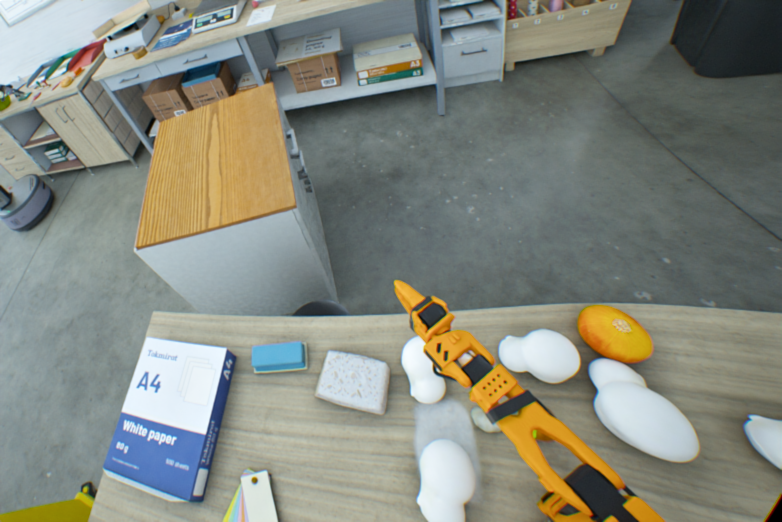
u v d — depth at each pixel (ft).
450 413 1.861
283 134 4.934
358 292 5.559
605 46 6.653
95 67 9.197
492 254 5.013
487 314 2.145
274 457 2.069
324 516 1.752
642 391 1.462
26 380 6.662
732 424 1.455
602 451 1.521
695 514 1.347
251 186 4.425
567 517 1.148
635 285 3.928
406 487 1.706
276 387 2.396
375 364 2.109
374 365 2.107
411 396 2.017
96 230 9.151
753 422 1.389
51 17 9.796
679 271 3.859
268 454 2.095
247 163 4.734
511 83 7.079
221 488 2.037
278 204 4.070
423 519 1.594
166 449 2.165
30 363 6.937
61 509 3.872
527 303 4.338
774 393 1.472
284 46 8.330
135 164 10.269
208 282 5.040
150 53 7.789
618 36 6.692
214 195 4.566
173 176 5.148
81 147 10.205
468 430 1.768
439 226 5.723
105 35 8.143
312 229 4.824
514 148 6.038
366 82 7.764
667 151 4.814
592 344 1.693
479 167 6.117
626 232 4.340
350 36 8.646
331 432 2.055
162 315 3.185
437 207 5.972
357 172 7.227
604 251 4.308
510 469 1.593
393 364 2.198
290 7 6.693
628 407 1.443
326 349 2.454
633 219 4.406
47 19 9.865
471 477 1.507
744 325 1.630
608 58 6.418
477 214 5.554
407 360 2.005
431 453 1.622
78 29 9.956
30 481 5.163
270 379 2.452
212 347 2.595
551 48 6.661
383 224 6.205
